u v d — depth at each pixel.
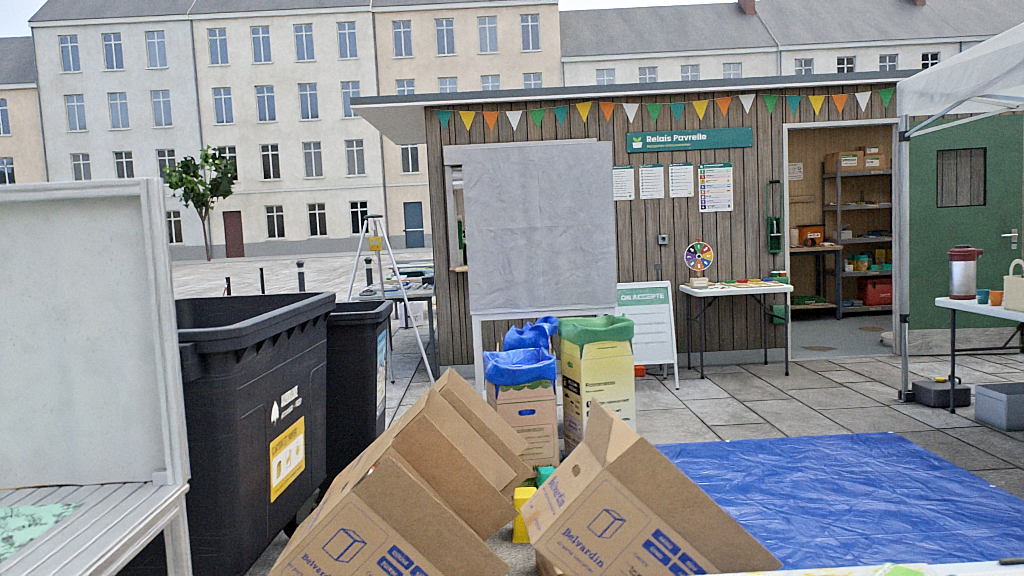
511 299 4.798
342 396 3.851
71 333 2.085
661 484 2.321
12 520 1.875
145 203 2.009
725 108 6.832
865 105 6.846
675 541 2.364
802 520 3.496
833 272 9.612
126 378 2.101
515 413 3.713
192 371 2.359
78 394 2.100
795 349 7.618
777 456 4.403
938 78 4.814
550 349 4.208
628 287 6.261
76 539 1.737
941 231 6.849
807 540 3.286
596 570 2.350
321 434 3.494
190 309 3.627
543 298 4.798
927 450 4.372
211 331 2.389
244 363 2.576
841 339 8.040
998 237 6.782
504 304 4.806
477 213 4.746
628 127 6.840
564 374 4.498
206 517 2.523
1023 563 2.059
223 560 2.547
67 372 2.097
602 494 2.330
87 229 2.064
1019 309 4.374
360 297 6.954
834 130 9.743
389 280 8.818
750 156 6.877
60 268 2.070
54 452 2.130
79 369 2.094
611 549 2.349
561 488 2.464
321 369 3.477
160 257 2.023
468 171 4.720
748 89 6.786
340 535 2.364
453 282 6.947
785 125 6.858
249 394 2.624
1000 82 4.241
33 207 2.062
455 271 6.938
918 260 6.903
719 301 6.996
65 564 1.615
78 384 2.098
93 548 1.681
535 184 4.732
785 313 6.423
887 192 9.826
